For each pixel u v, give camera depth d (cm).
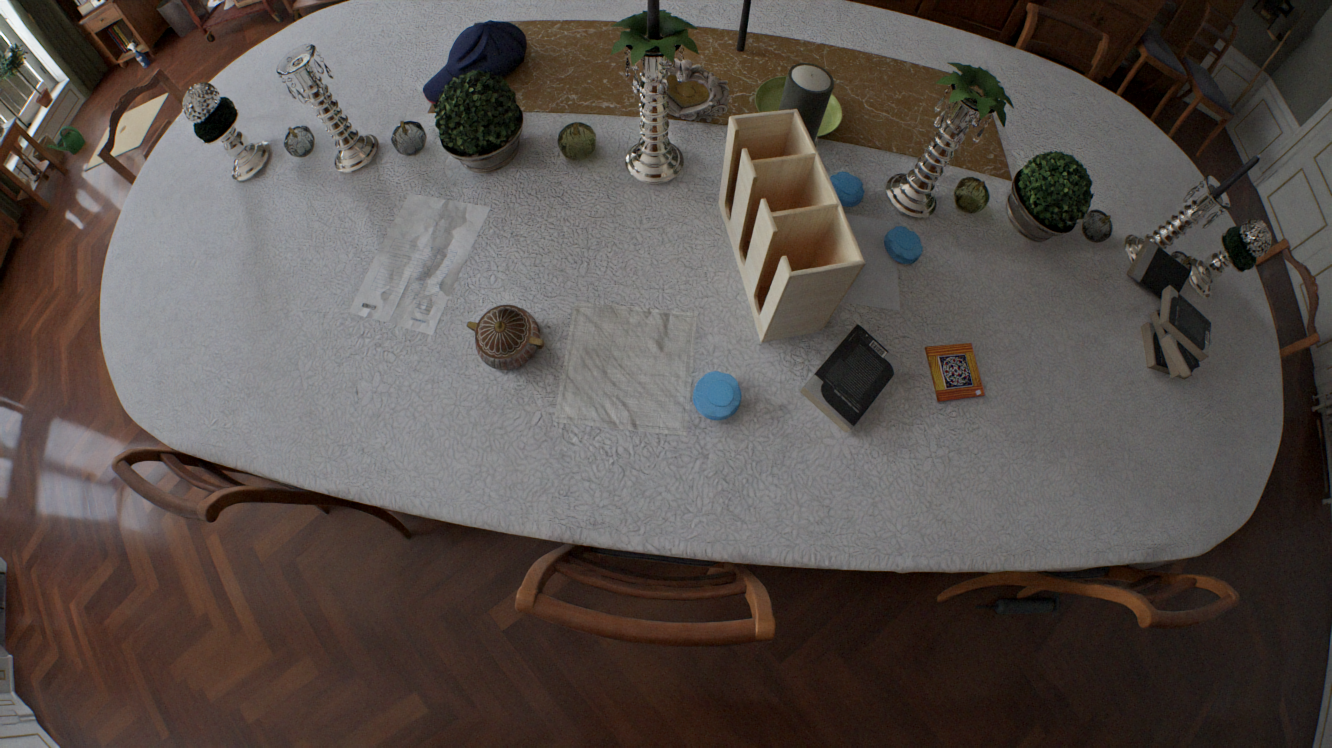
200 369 92.0
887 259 101.3
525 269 99.5
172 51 251.1
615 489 86.3
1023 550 82.4
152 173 112.6
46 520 141.7
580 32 122.7
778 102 113.7
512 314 89.8
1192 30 186.2
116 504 148.6
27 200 192.3
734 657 142.9
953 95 74.3
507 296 97.6
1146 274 98.4
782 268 73.5
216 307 97.0
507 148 101.5
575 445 88.7
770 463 88.0
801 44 122.4
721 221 103.4
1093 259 103.7
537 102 113.7
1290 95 166.5
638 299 97.6
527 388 91.9
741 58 119.5
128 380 90.6
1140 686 131.4
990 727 132.2
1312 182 164.7
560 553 86.0
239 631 137.9
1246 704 119.3
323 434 88.1
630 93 114.6
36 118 207.8
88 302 180.2
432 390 91.5
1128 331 97.7
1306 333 183.9
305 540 150.3
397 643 141.3
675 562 109.3
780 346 95.0
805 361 94.1
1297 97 160.1
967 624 144.4
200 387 90.6
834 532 84.1
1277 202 202.8
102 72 253.3
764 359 94.1
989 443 89.3
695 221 103.3
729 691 139.5
